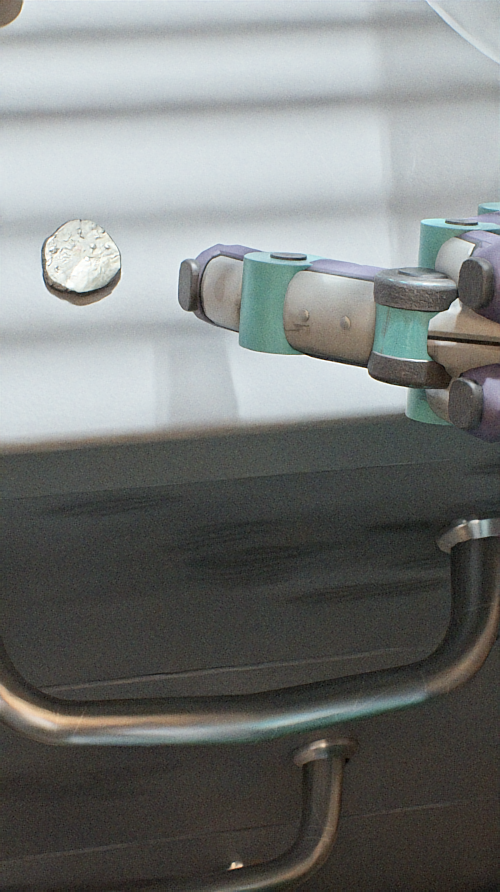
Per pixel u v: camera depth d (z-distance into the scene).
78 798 0.714
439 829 0.835
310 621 0.602
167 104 0.461
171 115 0.460
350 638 0.621
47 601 0.554
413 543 0.563
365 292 0.381
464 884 0.926
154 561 0.543
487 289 0.365
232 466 0.448
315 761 0.705
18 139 0.451
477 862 0.895
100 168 0.452
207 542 0.538
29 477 0.436
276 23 0.474
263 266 0.392
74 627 0.574
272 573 0.565
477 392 0.369
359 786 0.761
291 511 0.530
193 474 0.449
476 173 0.468
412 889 0.918
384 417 0.442
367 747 0.720
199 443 0.436
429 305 0.373
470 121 0.473
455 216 0.463
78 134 0.454
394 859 0.865
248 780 0.730
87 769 0.688
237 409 0.435
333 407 0.439
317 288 0.387
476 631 0.543
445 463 0.520
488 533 0.553
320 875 0.867
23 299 0.436
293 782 0.742
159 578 0.554
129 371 0.434
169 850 0.793
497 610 0.549
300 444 0.445
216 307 0.406
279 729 0.526
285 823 0.792
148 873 0.817
